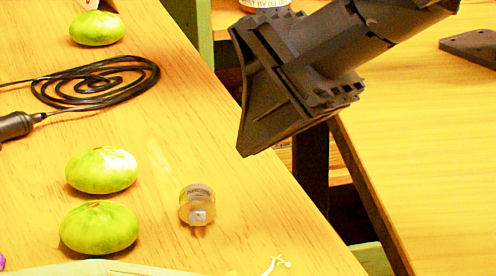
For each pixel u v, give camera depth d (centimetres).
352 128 111.4
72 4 145.2
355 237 230.6
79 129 112.5
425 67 124.6
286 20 87.1
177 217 96.7
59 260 91.0
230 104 117.0
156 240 93.4
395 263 96.0
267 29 84.8
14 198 100.3
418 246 91.8
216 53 211.6
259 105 89.0
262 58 86.1
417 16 81.4
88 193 100.8
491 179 101.6
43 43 133.4
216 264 90.0
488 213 96.3
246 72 87.6
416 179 101.9
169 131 111.7
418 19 81.6
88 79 122.8
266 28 84.9
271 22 85.0
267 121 89.0
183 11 183.0
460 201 98.2
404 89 119.5
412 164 104.4
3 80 123.8
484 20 137.1
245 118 89.9
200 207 94.2
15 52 131.0
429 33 133.7
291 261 90.2
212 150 107.8
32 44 133.1
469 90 118.9
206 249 92.0
